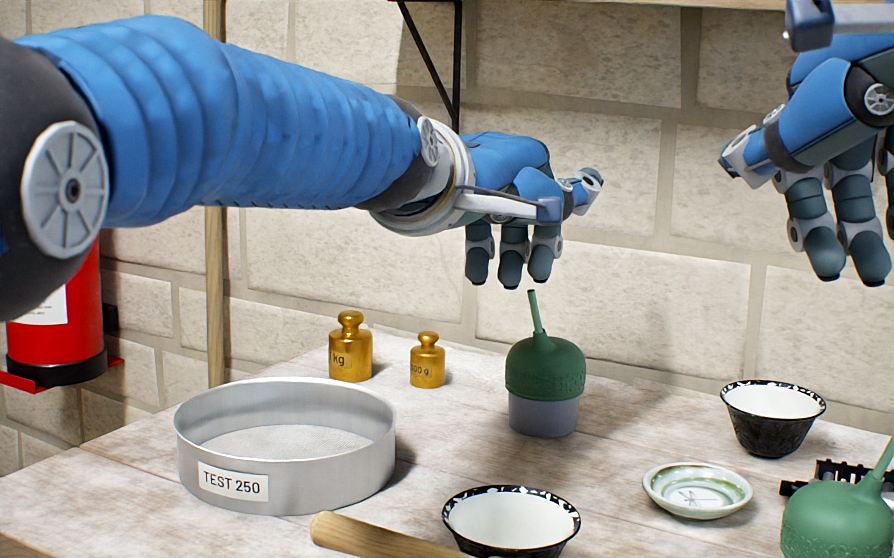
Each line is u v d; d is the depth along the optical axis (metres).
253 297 1.566
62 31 0.451
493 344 1.375
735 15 1.137
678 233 1.220
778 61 1.124
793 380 1.182
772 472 1.044
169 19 0.498
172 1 1.533
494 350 1.376
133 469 1.014
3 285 0.367
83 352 1.611
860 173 0.726
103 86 0.422
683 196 1.209
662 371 1.265
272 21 1.451
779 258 1.168
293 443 1.076
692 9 1.164
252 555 0.868
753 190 1.167
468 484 1.008
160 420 1.131
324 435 1.098
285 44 1.450
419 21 1.336
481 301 1.367
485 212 0.815
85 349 1.613
